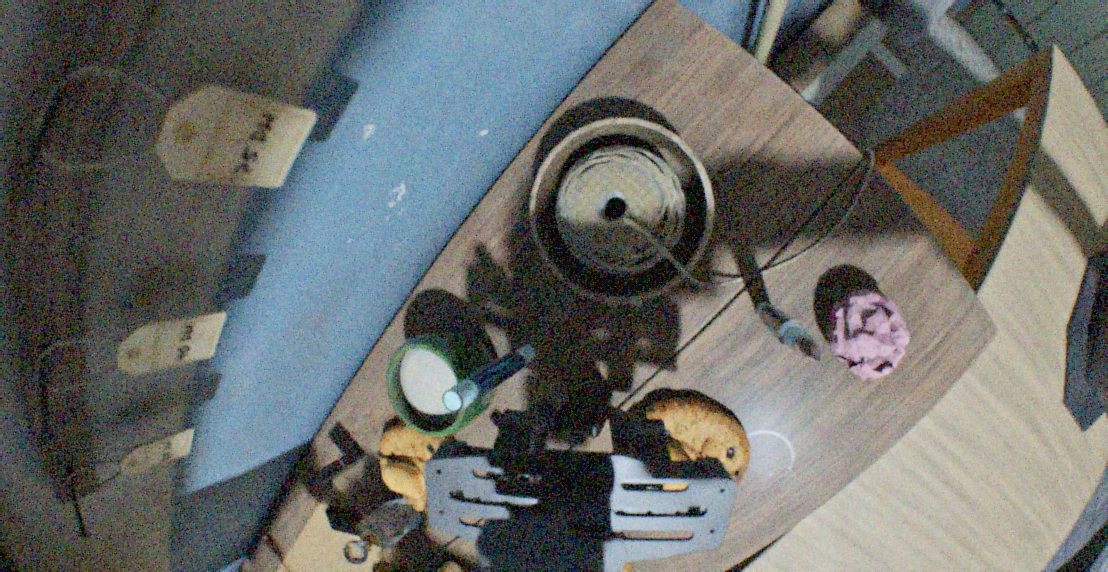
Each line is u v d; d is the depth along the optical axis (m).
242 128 0.100
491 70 0.219
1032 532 0.226
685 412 0.279
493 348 0.339
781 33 0.680
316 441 0.428
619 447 0.253
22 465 0.068
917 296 0.235
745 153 0.265
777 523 0.281
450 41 0.178
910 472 0.289
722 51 0.260
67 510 0.117
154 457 0.157
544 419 0.246
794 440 0.273
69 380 0.092
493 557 0.114
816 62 0.744
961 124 0.437
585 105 0.295
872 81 0.709
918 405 0.240
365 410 0.394
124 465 0.135
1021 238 0.235
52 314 0.075
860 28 0.697
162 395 0.177
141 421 0.169
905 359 0.242
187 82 0.094
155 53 0.077
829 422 0.264
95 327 0.112
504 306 0.332
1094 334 0.182
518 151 0.323
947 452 0.275
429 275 0.350
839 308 0.233
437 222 0.312
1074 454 0.204
